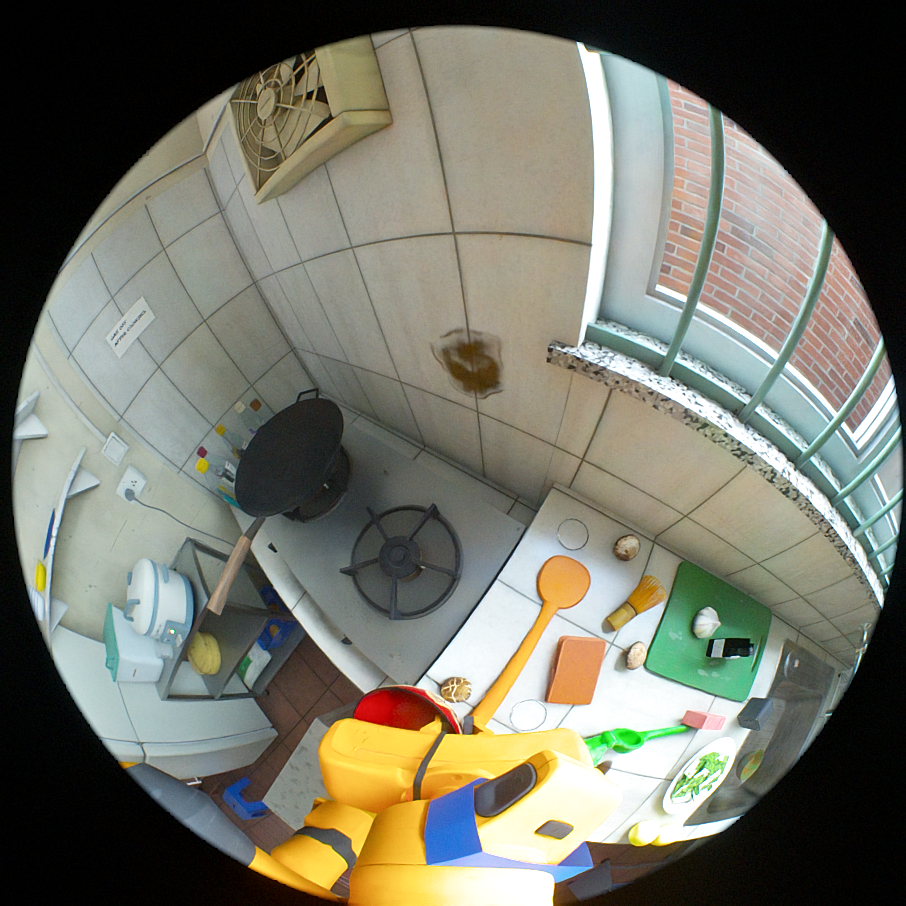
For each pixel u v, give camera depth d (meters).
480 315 0.292
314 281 0.405
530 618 0.363
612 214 0.161
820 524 0.090
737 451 0.168
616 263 0.211
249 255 0.425
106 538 0.296
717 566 0.309
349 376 0.685
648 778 0.141
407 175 0.158
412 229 0.225
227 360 0.583
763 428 0.152
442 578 0.456
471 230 0.197
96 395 0.198
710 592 0.297
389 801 0.068
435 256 0.248
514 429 0.437
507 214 0.164
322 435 0.601
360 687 0.430
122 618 0.279
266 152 0.110
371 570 0.480
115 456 0.313
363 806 0.063
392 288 0.329
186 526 0.633
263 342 0.665
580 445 0.364
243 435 0.753
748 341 0.157
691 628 0.277
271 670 0.875
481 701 0.292
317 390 0.589
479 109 0.067
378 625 0.422
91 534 0.229
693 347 0.220
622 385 0.229
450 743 0.127
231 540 0.846
